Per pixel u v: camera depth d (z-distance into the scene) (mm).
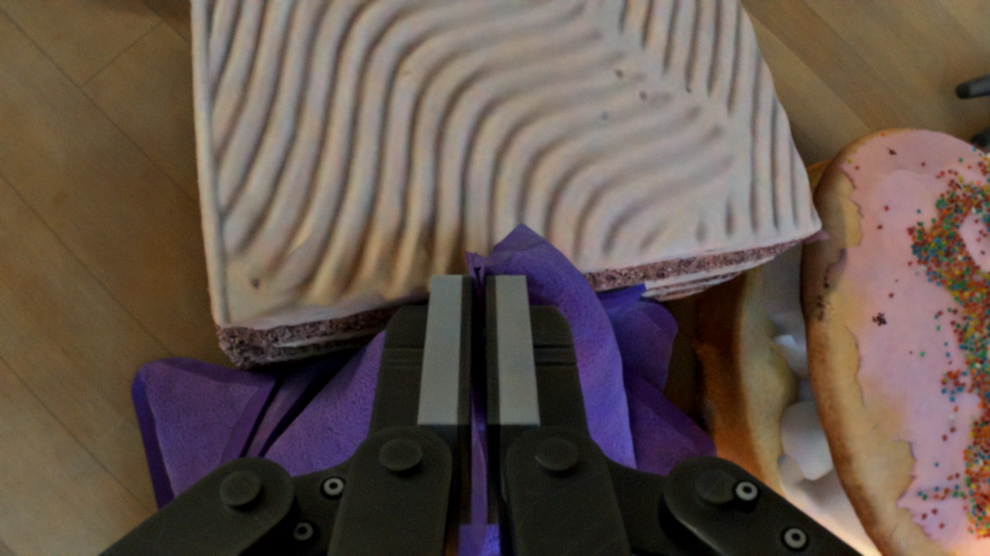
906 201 202
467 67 165
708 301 249
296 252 141
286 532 72
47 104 203
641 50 183
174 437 172
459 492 93
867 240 197
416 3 167
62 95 206
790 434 218
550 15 177
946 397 178
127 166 207
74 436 180
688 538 72
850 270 193
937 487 175
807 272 200
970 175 216
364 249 146
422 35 165
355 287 143
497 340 100
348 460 85
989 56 383
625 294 187
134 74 216
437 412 87
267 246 140
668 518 74
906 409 179
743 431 219
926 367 181
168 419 174
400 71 161
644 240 166
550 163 163
